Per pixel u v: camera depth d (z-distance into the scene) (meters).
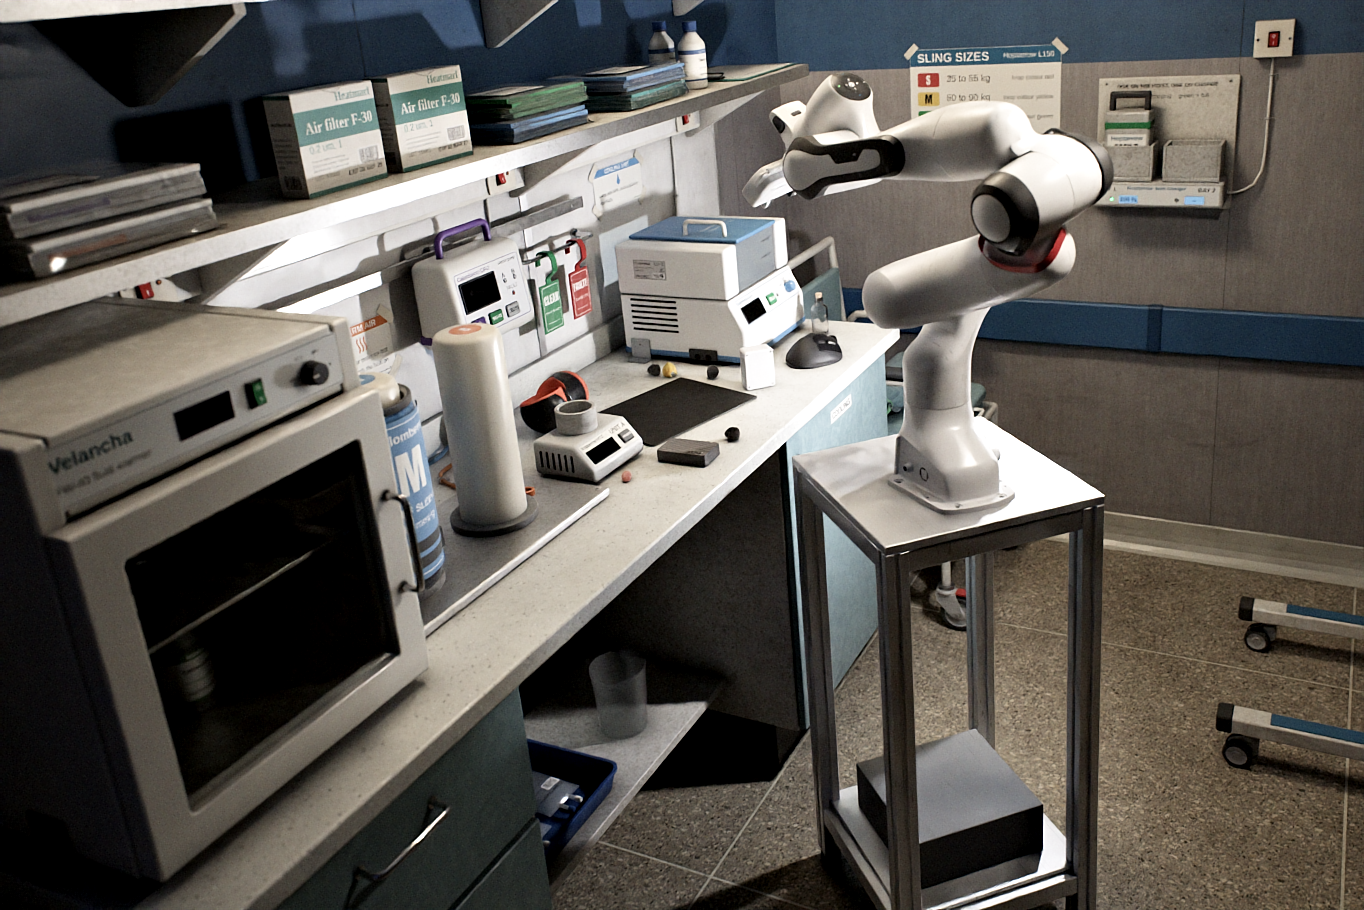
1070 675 2.065
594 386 2.630
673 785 2.704
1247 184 3.097
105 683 1.172
